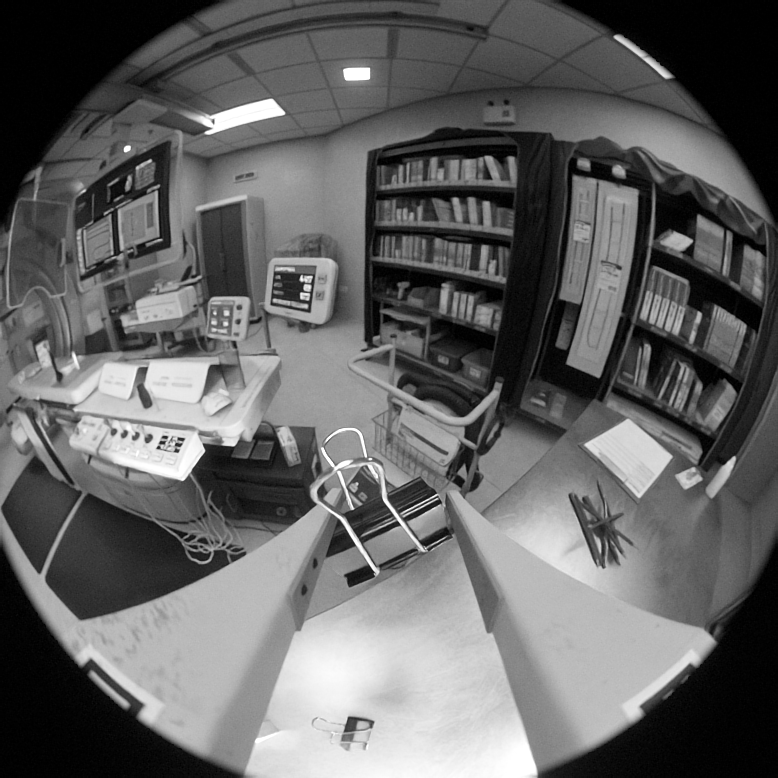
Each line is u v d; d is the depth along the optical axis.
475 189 1.471
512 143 1.144
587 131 1.123
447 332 2.629
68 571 0.480
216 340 3.359
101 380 0.824
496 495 1.442
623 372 1.299
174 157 2.236
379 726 0.136
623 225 0.986
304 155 3.099
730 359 0.668
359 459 0.070
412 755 0.092
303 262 0.719
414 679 0.201
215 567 0.942
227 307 1.093
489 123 1.608
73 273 1.454
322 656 0.224
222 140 2.337
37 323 2.051
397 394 0.719
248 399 0.848
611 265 1.144
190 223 3.036
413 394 1.088
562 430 1.682
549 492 0.465
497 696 0.162
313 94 1.666
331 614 0.281
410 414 1.024
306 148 3.036
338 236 3.618
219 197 3.282
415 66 1.204
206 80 0.867
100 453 0.550
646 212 1.091
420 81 1.467
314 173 3.280
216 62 0.677
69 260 1.326
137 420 0.705
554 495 0.457
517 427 1.983
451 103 1.726
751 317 0.552
